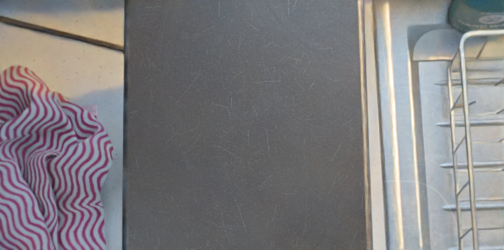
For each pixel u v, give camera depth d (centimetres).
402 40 127.6
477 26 124.0
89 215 123.6
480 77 127.2
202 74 92.6
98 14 129.2
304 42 93.1
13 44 128.6
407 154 124.8
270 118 91.7
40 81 125.0
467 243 123.1
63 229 123.4
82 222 123.5
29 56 128.3
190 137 91.5
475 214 112.3
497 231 123.4
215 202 90.3
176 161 91.1
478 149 125.4
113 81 127.5
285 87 92.3
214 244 89.6
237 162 91.0
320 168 90.8
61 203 122.2
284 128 91.5
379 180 124.4
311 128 91.5
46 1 129.7
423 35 127.9
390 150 124.7
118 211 124.2
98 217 123.6
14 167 122.5
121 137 126.0
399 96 126.2
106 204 124.4
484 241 123.1
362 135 91.3
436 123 126.1
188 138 91.5
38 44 128.6
